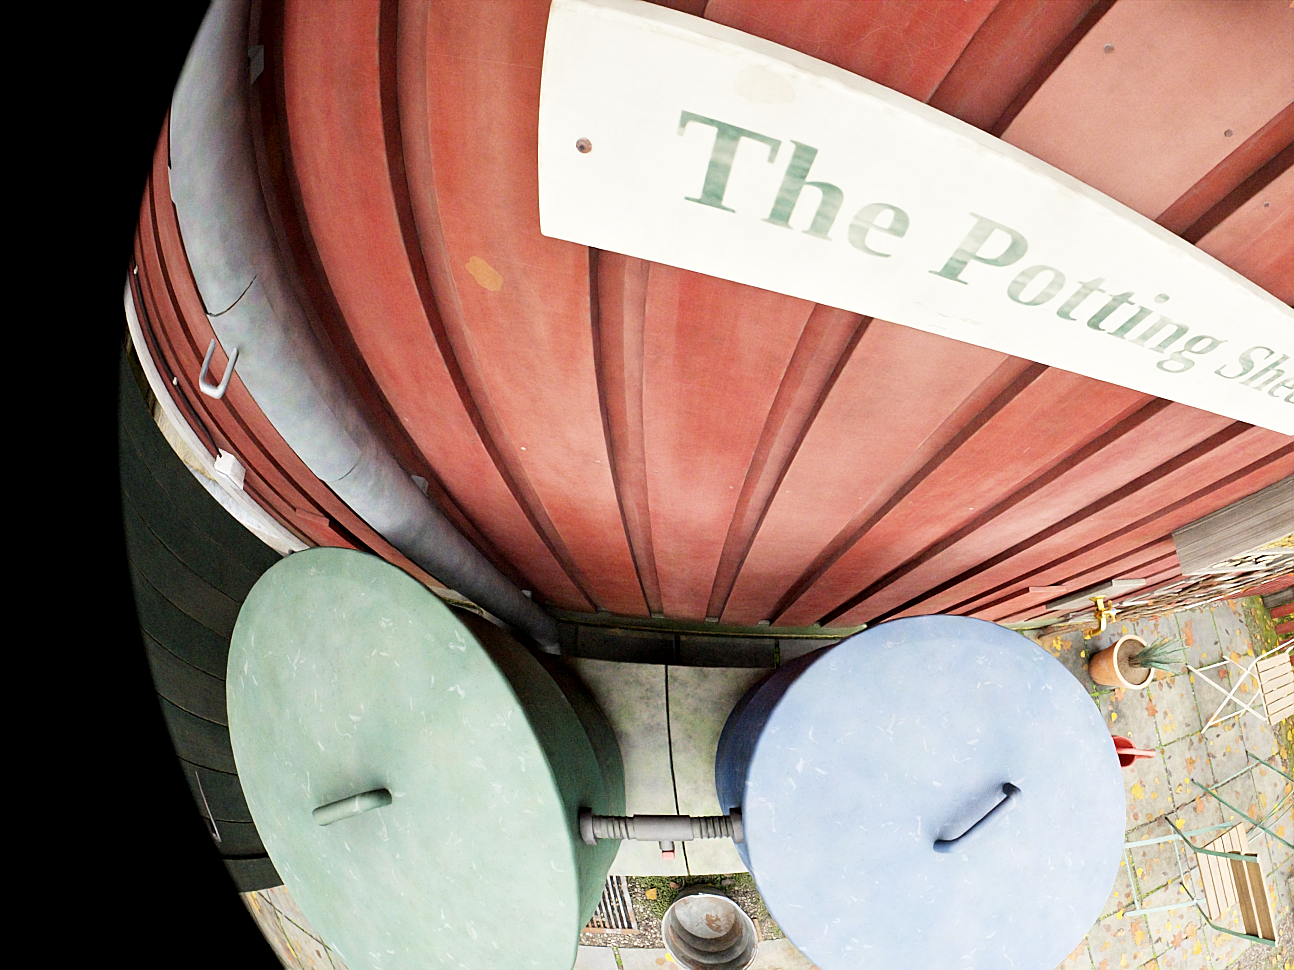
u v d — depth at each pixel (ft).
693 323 1.049
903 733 1.881
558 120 0.475
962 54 0.758
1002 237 0.989
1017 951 1.605
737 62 0.544
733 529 2.353
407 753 0.493
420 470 1.102
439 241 0.574
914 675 2.063
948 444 1.986
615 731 2.714
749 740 1.917
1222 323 1.404
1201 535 3.495
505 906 0.493
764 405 1.410
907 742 1.868
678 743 3.041
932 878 1.591
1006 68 0.801
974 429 1.850
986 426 1.814
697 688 3.388
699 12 0.537
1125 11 0.690
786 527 2.283
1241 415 1.971
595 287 0.888
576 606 3.124
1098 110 0.853
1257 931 4.529
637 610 3.425
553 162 0.525
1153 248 1.101
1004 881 1.755
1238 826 6.293
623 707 2.860
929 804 1.765
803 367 1.399
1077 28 0.745
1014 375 1.679
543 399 1.067
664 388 1.213
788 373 1.404
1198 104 0.872
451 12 0.241
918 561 3.311
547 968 0.458
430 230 0.538
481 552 1.843
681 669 3.368
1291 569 6.372
